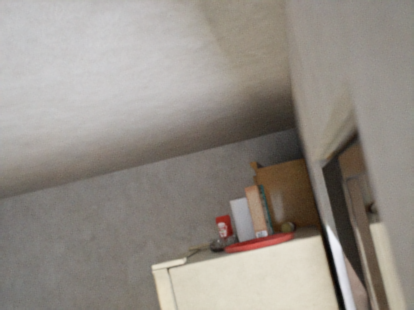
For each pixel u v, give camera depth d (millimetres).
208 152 4851
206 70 2138
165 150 4262
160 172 4900
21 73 1674
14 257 5042
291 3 1204
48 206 5024
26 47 1472
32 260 5018
